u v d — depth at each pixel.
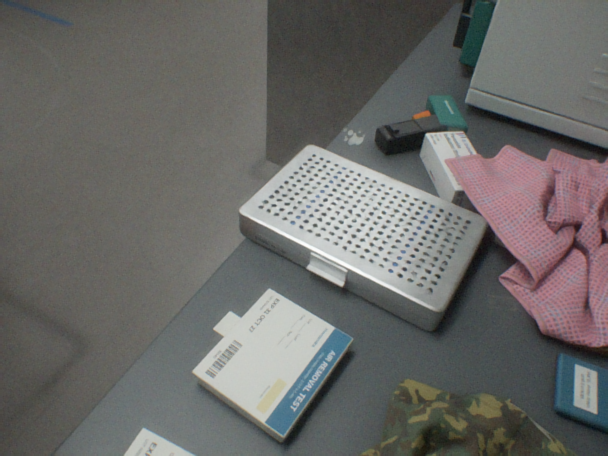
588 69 0.769
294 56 1.693
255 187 2.092
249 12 3.310
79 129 2.297
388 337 0.567
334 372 0.532
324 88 1.711
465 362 0.551
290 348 0.523
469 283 0.630
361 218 0.642
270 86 1.820
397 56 1.514
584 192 0.688
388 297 0.575
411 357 0.551
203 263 1.788
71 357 1.501
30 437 1.332
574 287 0.591
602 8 0.714
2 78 2.558
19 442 1.322
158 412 0.490
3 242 1.798
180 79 2.661
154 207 1.971
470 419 0.472
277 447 0.474
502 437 0.472
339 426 0.492
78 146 2.209
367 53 1.556
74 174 2.078
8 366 1.469
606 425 0.496
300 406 0.480
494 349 0.565
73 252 1.786
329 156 0.729
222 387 0.489
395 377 0.533
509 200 0.666
